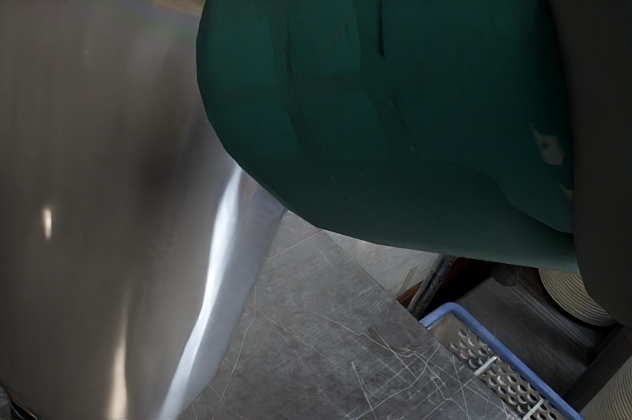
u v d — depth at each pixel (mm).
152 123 103
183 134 104
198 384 175
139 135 104
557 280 1483
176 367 150
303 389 281
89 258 124
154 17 92
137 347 138
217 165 110
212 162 109
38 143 113
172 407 165
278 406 271
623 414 1122
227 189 116
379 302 329
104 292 128
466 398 302
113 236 118
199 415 258
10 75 108
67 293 132
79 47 99
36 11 99
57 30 99
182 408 174
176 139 104
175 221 116
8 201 126
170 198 112
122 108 102
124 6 92
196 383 172
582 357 1415
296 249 337
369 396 288
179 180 110
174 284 127
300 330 302
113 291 127
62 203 118
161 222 115
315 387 283
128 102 101
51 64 103
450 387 304
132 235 117
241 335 291
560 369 1371
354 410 281
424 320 1043
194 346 150
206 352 162
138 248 119
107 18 94
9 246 133
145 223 115
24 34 102
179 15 91
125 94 101
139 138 105
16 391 166
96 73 100
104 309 131
